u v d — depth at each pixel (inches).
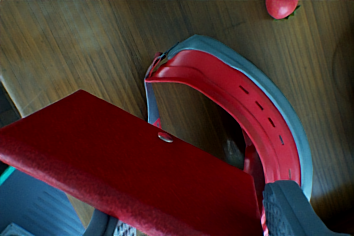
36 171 4.12
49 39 8.33
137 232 9.95
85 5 8.34
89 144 4.84
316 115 10.45
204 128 9.73
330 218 11.39
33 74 8.41
